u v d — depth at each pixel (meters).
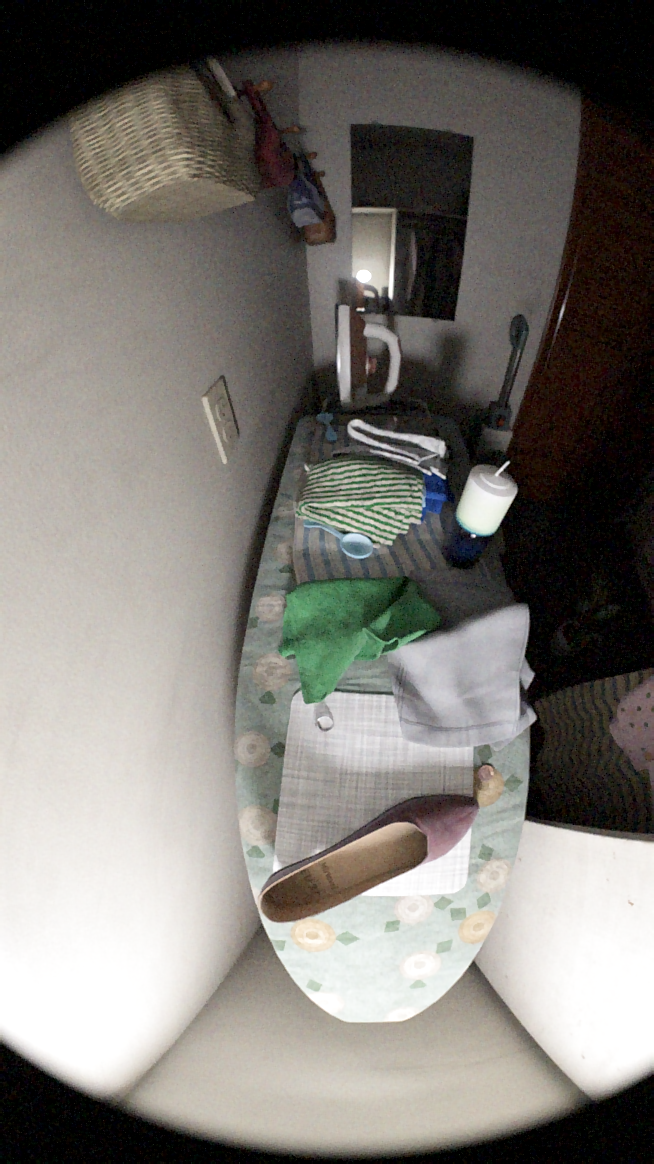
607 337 0.795
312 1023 0.153
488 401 1.193
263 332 0.478
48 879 0.086
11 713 0.107
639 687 0.270
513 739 0.314
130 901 0.152
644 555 1.435
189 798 0.307
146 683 0.257
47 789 0.119
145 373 0.205
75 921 0.086
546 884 0.217
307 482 0.445
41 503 0.132
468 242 0.580
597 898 0.139
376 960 0.186
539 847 0.259
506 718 0.312
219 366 0.343
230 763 0.447
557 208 0.339
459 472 0.543
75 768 0.150
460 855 0.250
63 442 0.139
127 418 0.200
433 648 0.326
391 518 0.435
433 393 1.196
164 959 0.147
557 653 1.251
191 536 0.344
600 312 0.700
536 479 1.625
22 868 0.072
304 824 0.273
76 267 0.078
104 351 0.147
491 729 0.315
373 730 0.325
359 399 0.653
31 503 0.124
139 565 0.249
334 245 0.642
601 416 1.161
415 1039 0.114
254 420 0.517
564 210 0.335
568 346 0.899
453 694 0.326
